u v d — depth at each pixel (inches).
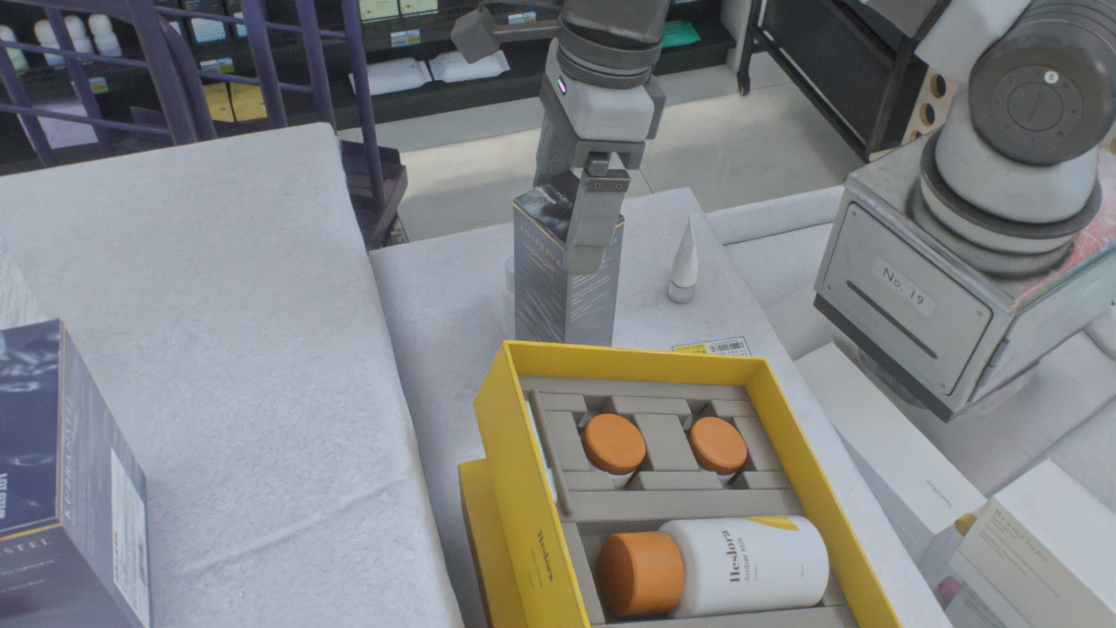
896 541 30.81
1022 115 31.70
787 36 96.95
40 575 17.68
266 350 26.80
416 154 99.07
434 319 35.77
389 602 22.13
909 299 37.21
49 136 90.90
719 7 108.87
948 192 34.93
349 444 24.87
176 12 70.75
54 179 31.08
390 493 23.98
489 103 104.63
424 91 99.52
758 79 109.43
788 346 43.96
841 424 36.69
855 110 89.26
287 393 25.86
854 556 24.84
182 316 27.50
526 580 22.67
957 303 35.26
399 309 36.31
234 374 26.23
